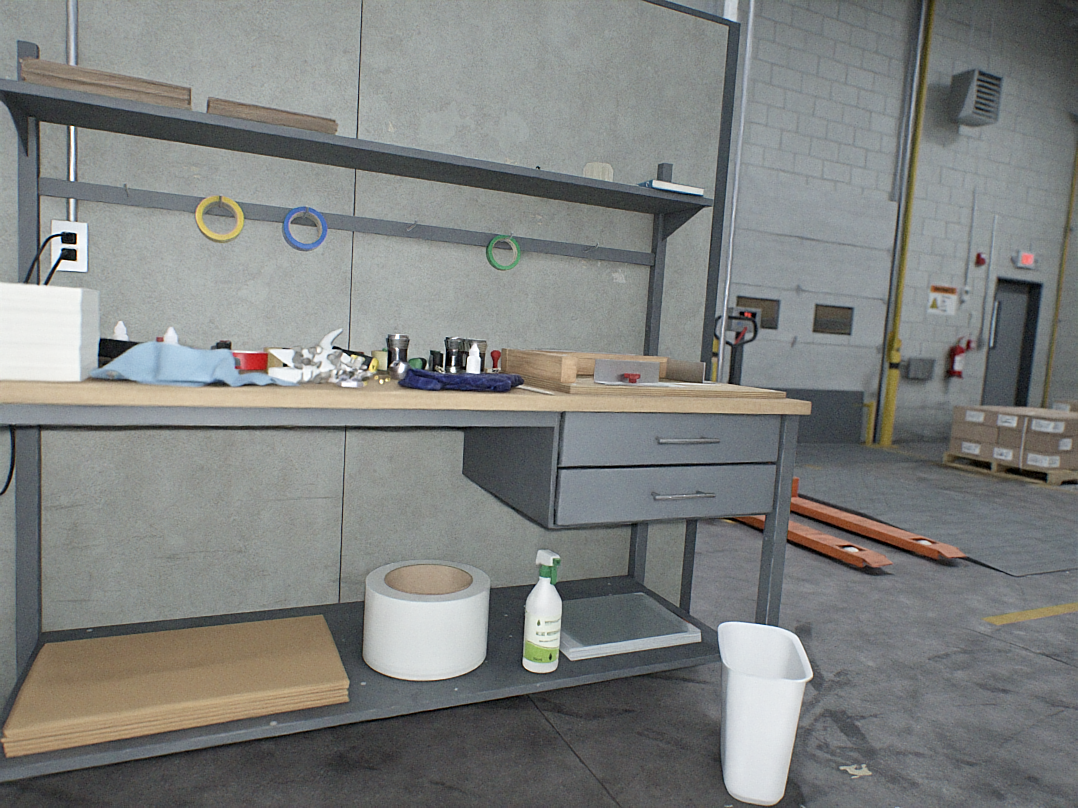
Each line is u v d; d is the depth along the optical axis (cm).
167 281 184.0
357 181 200.6
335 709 150.9
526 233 223.3
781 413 177.7
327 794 157.8
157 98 155.6
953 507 464.3
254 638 169.9
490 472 193.6
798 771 177.9
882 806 166.2
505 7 212.4
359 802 155.9
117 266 179.1
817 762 182.3
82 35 170.7
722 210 252.9
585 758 177.5
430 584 188.6
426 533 220.9
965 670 241.8
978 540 400.9
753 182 727.1
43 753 130.0
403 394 137.6
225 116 160.4
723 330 398.6
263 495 199.7
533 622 171.9
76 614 184.0
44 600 180.7
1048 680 238.3
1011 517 454.8
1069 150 942.6
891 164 814.2
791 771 177.7
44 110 157.1
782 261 754.3
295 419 133.2
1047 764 188.2
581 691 210.7
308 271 197.9
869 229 800.6
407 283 209.7
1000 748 194.5
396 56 201.1
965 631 276.5
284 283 195.7
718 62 245.3
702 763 178.6
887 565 356.4
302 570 206.5
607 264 236.4
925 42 810.6
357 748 175.5
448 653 166.2
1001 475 659.4
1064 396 957.7
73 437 179.3
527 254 224.2
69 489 180.2
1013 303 953.4
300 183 194.5
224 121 160.4
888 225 812.0
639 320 243.9
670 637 192.6
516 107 217.3
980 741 197.4
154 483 188.0
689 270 250.1
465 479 224.2
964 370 905.8
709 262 253.3
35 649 168.4
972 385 915.3
